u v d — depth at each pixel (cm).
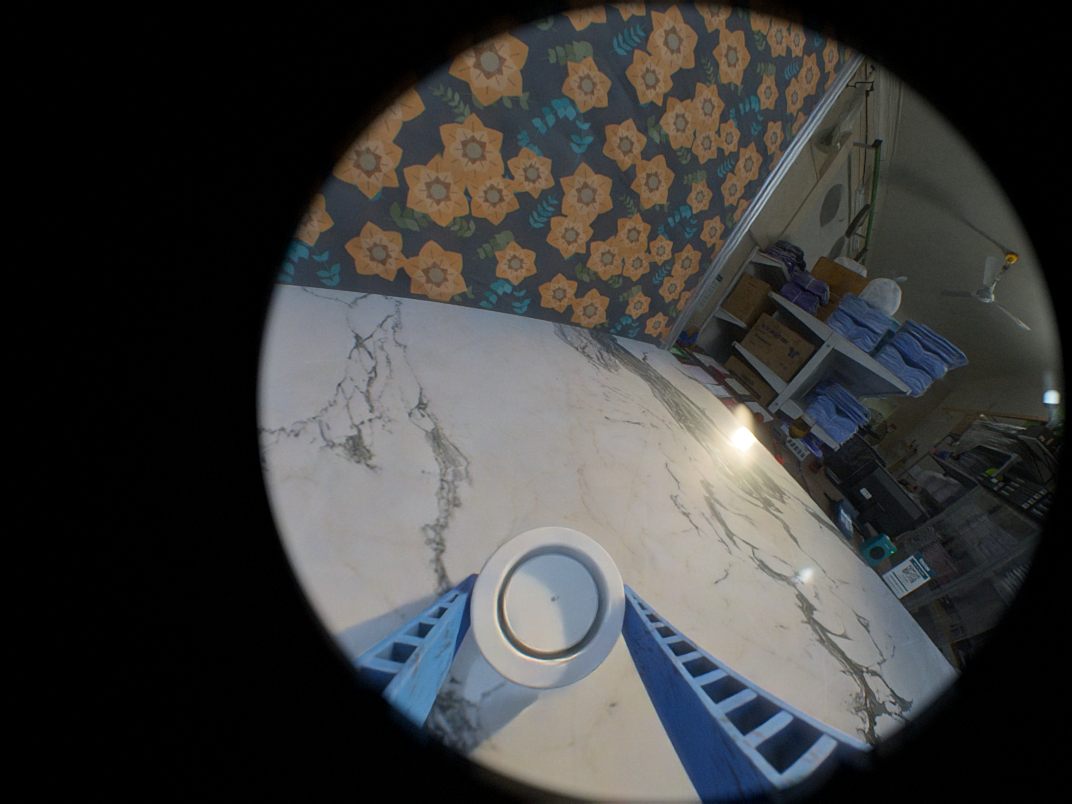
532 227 20.9
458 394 13.8
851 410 112.9
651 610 6.8
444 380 13.8
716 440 30.1
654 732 5.3
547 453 14.9
